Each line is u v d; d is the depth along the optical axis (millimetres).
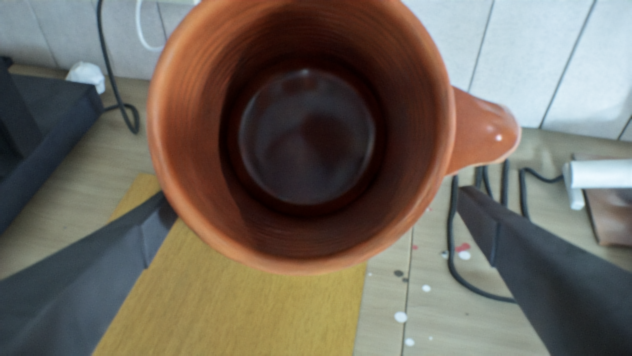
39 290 83
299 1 138
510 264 109
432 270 499
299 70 216
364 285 488
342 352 436
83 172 610
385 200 155
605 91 601
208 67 151
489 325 454
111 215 556
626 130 634
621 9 526
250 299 476
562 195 572
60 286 84
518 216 117
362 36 155
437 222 545
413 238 529
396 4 122
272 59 200
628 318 71
